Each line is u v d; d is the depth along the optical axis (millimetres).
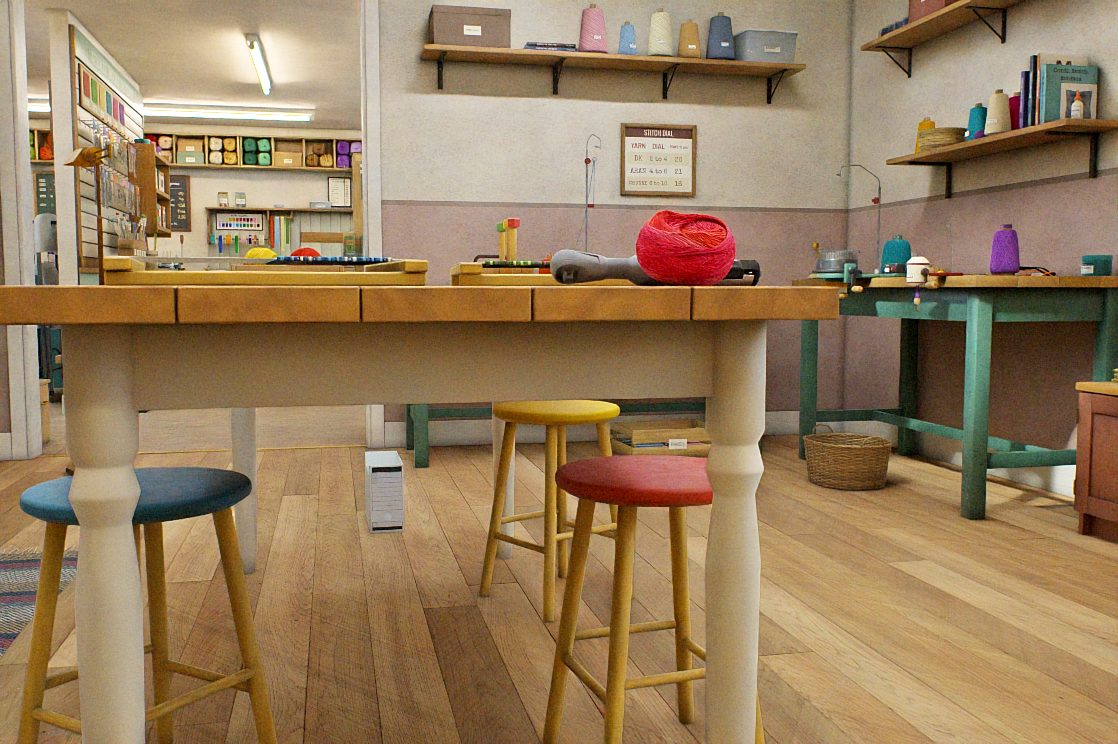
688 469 1534
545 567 2263
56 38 5783
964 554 2837
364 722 1734
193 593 2471
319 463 4308
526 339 1102
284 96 8387
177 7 5737
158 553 1549
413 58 4624
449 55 4544
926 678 1932
